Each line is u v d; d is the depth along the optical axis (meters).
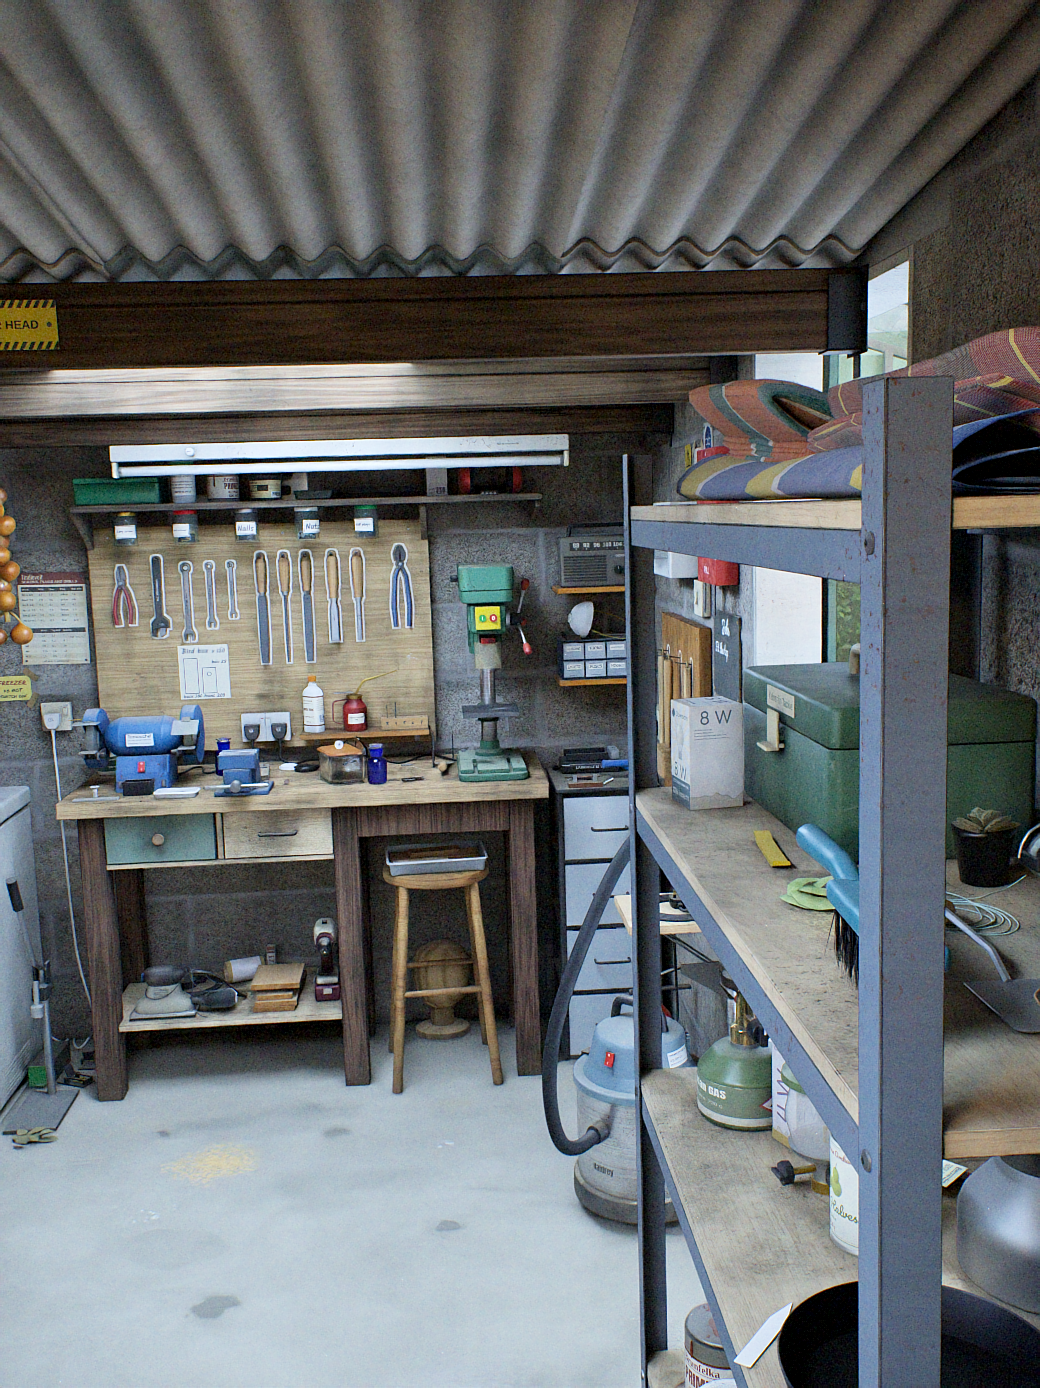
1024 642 1.501
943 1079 0.776
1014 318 1.492
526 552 4.082
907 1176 0.712
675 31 1.285
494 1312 2.715
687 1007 3.710
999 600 1.562
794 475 1.016
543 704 4.153
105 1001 3.711
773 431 1.249
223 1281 2.857
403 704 4.065
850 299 1.989
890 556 0.663
